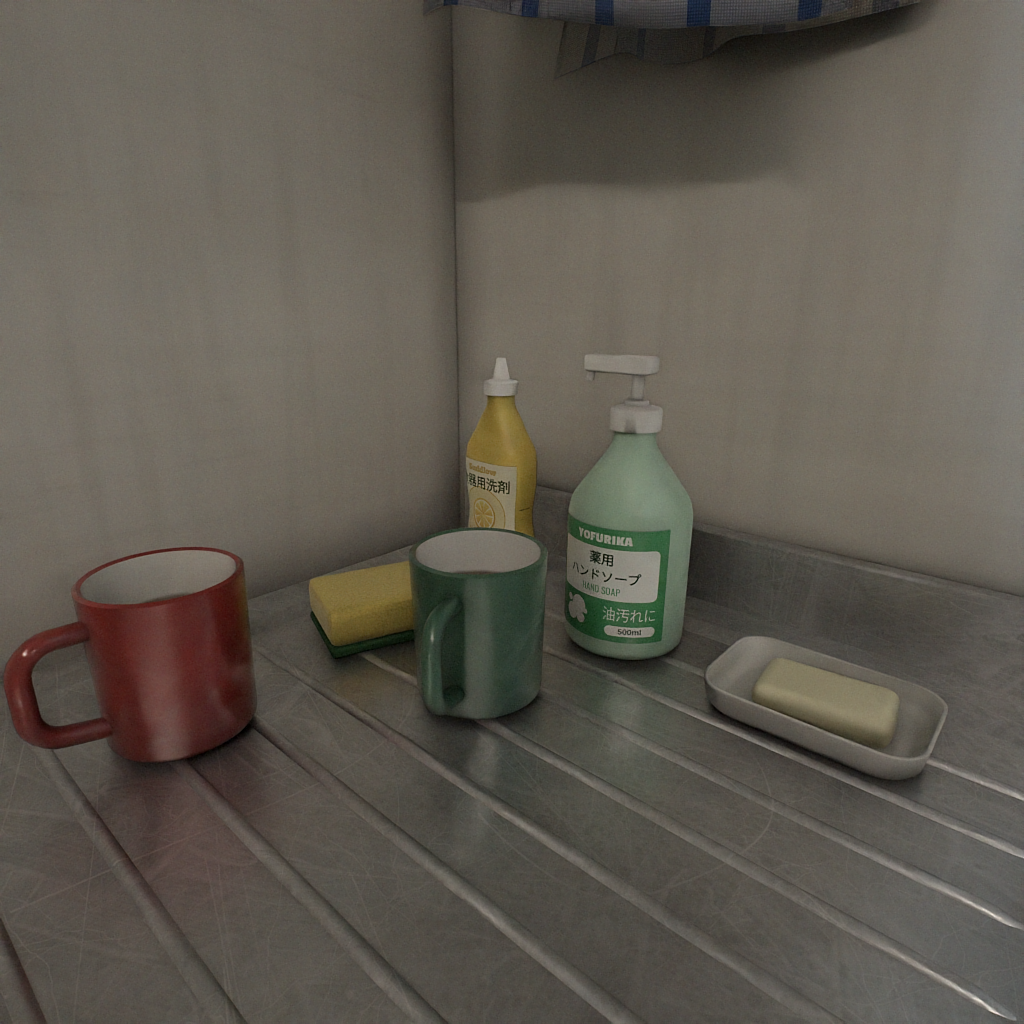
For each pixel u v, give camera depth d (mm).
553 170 549
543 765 347
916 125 382
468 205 618
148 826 305
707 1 357
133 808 316
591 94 512
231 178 469
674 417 526
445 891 272
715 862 288
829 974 240
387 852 292
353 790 329
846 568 448
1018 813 317
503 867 284
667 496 420
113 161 414
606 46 441
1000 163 361
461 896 269
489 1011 226
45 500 423
